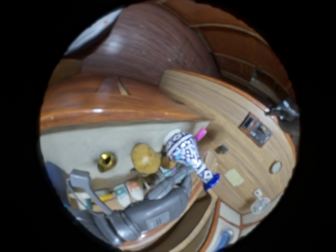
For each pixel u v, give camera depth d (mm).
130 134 141
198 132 479
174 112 134
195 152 205
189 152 197
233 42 373
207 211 346
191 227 284
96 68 376
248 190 295
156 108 111
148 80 809
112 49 348
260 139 274
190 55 833
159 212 74
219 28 274
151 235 151
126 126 123
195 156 198
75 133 62
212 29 349
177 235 240
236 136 405
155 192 100
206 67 1184
